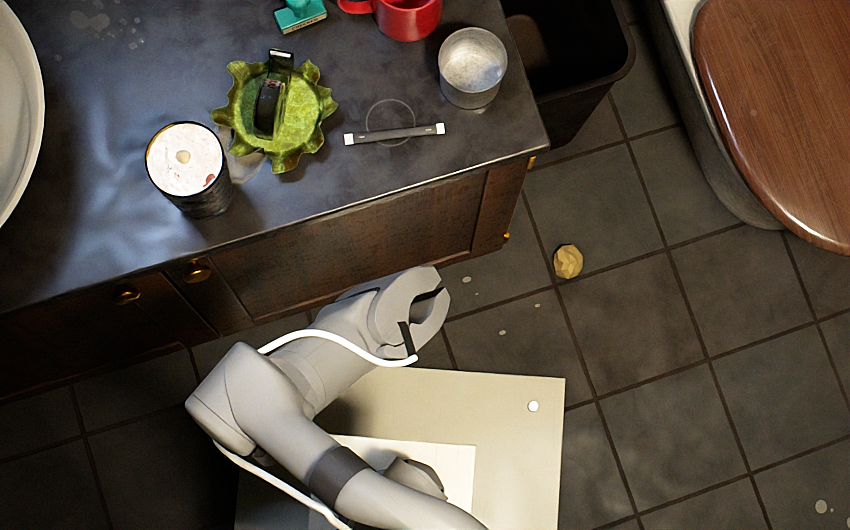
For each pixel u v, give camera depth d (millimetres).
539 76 2380
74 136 1497
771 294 2328
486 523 2155
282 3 1568
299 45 1557
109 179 1488
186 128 1377
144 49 1534
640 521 2197
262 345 2203
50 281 1450
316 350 1168
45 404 2134
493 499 2167
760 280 2332
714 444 2246
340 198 1514
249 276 1787
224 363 1049
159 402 2158
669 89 2408
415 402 2195
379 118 1544
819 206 1897
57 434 2123
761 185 1900
